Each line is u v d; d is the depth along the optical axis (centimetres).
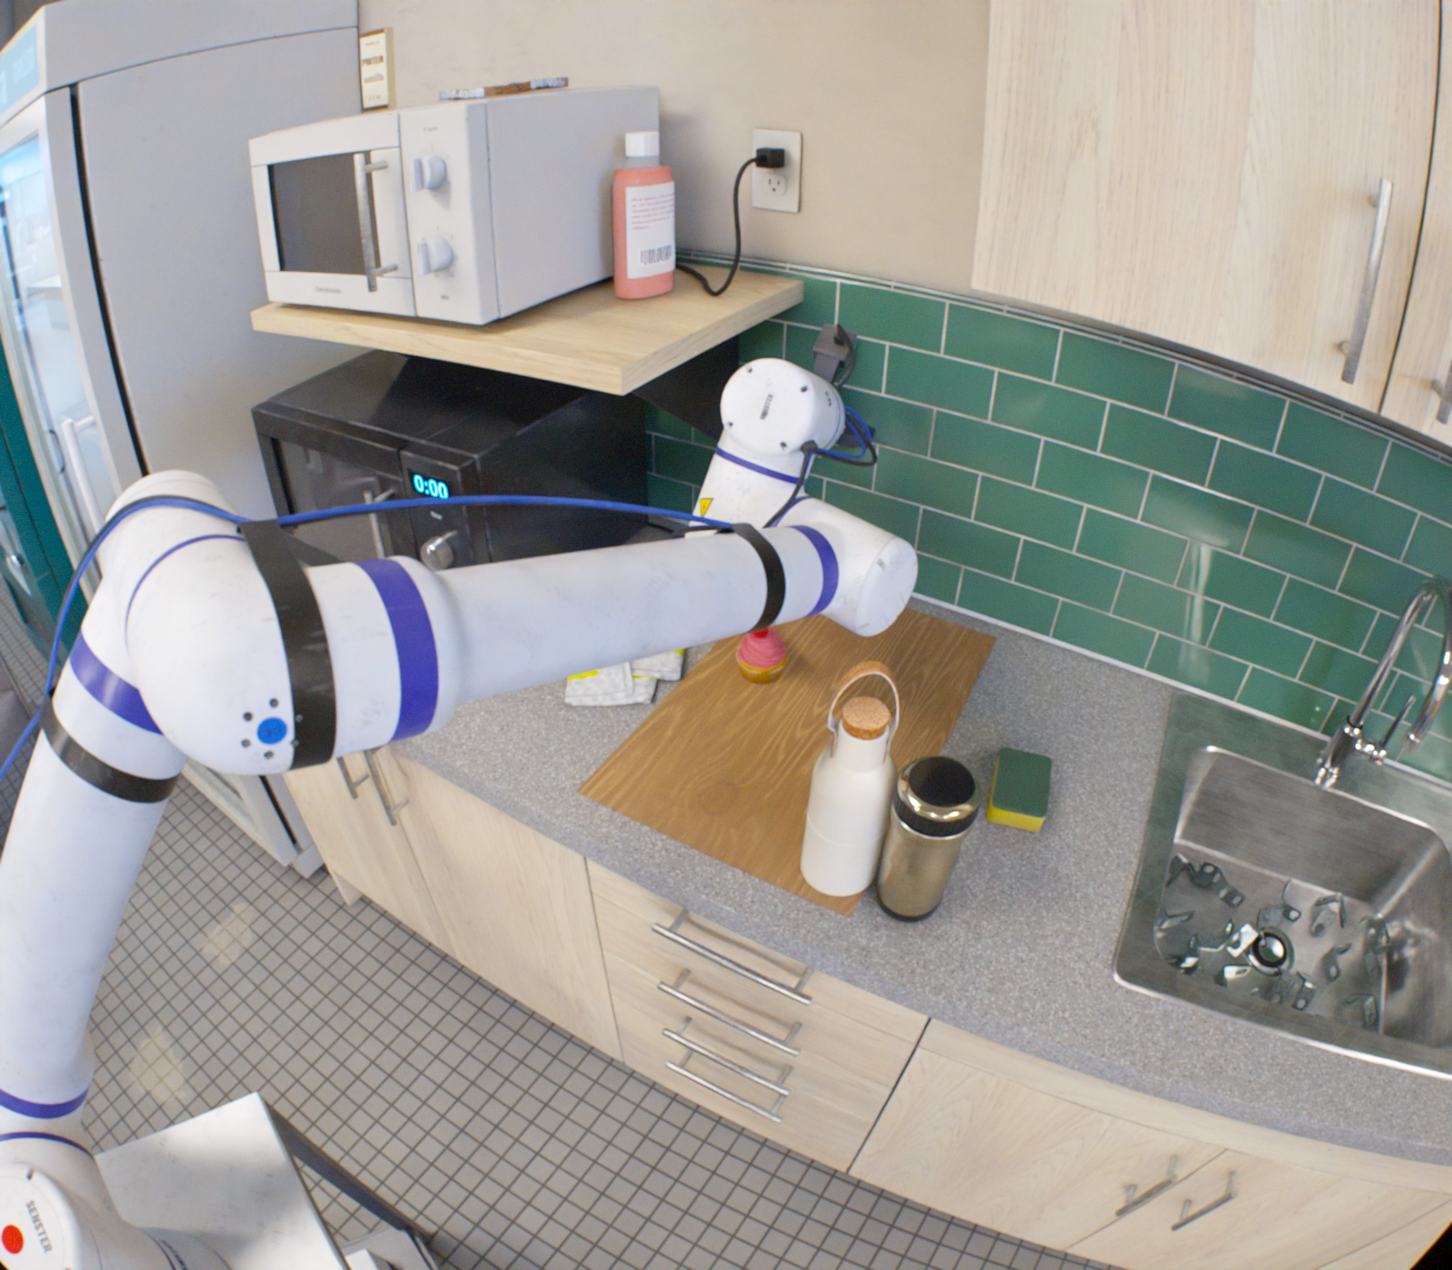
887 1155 108.3
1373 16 34.7
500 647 51.6
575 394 113.4
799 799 93.9
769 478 85.5
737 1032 106.8
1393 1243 61.7
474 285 85.6
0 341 144.2
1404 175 40.6
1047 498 106.4
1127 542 103.0
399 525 108.9
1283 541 90.0
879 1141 106.5
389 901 158.5
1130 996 70.7
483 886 124.0
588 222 96.9
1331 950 85.0
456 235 83.1
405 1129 136.8
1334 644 91.5
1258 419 84.8
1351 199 44.6
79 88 80.4
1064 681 109.8
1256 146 47.1
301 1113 135.9
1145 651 109.2
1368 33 35.9
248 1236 60.3
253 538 45.4
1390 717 90.3
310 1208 64.9
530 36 107.0
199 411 125.9
